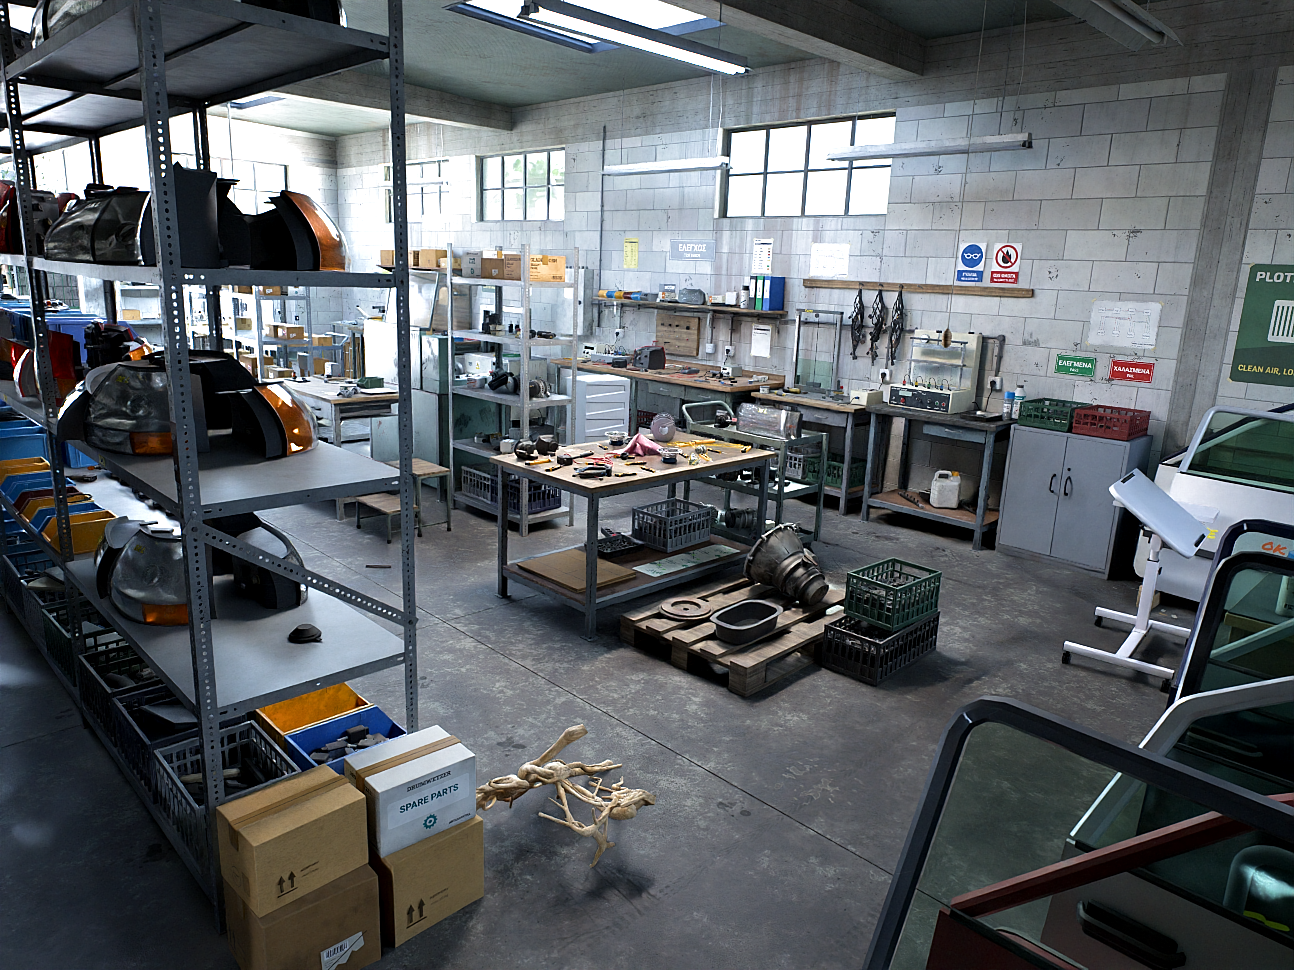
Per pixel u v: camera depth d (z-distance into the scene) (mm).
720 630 4098
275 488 2346
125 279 2234
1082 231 5879
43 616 3733
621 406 7614
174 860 2701
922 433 6910
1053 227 6006
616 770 3280
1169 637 4746
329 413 6087
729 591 5165
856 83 6910
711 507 5867
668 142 8391
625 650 4312
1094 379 5950
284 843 2143
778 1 5266
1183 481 5182
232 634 2735
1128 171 5635
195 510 2156
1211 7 5207
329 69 2585
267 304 12773
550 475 4413
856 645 4130
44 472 4121
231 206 3052
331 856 2249
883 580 4413
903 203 6767
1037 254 6106
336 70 2556
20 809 2915
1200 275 5430
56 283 13675
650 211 8679
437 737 2589
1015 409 6196
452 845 2475
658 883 2686
